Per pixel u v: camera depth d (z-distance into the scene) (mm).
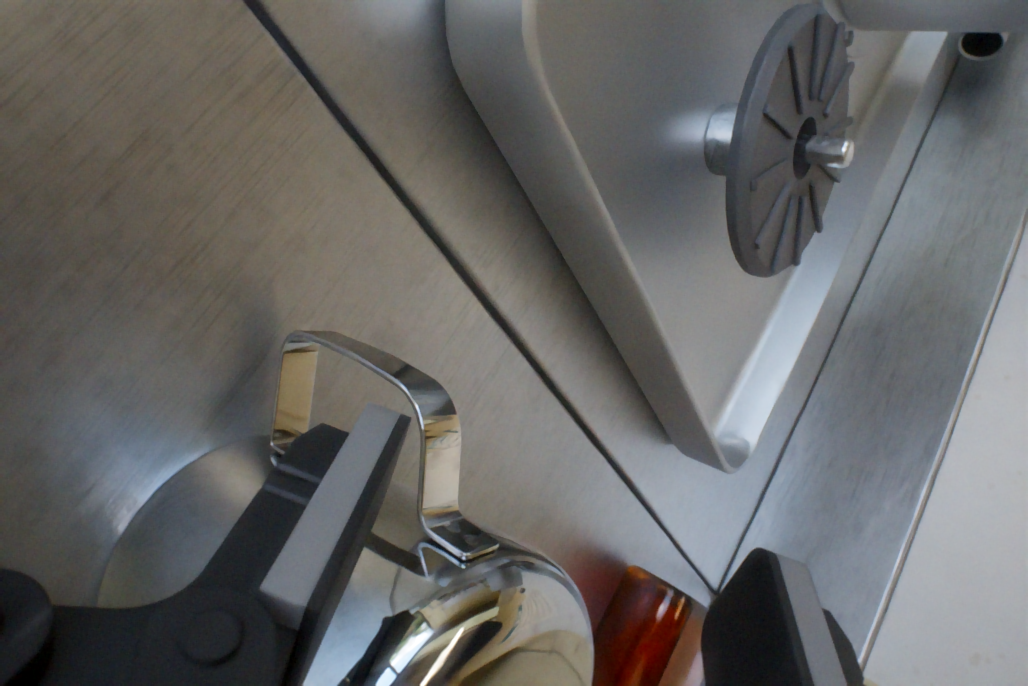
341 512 79
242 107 144
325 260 169
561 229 219
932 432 485
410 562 115
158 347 142
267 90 147
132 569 137
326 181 164
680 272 302
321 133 159
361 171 171
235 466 150
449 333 209
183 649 57
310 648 72
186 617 61
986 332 517
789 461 517
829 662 84
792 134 256
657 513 367
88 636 61
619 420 307
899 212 601
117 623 63
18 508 129
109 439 139
